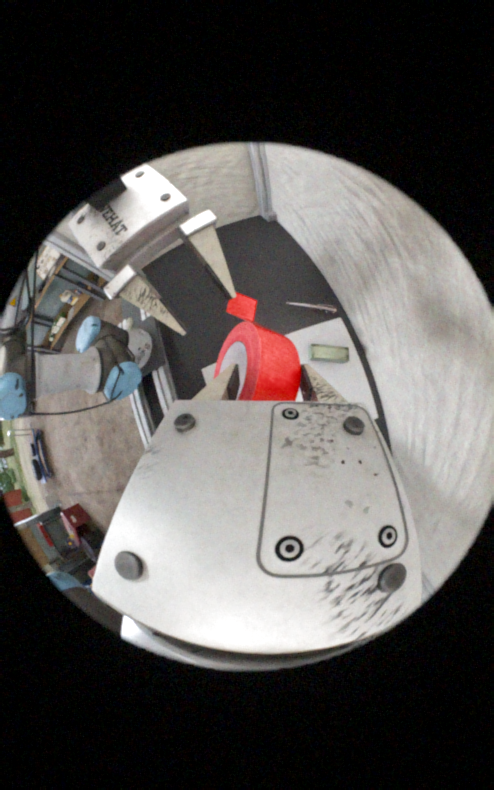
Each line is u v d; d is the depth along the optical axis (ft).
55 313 4.357
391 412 1.232
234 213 1.336
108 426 4.666
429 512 0.719
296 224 1.152
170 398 1.500
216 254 0.288
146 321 1.504
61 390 0.592
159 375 1.536
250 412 0.166
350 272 0.978
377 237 0.500
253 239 1.466
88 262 0.978
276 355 0.373
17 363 0.263
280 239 1.423
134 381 1.044
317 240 1.072
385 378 1.186
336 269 1.124
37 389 0.409
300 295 1.434
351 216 0.533
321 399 0.284
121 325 1.589
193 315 1.586
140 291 0.285
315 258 1.315
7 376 0.198
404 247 0.381
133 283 0.268
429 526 0.676
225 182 0.793
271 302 1.476
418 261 0.360
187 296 1.592
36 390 0.404
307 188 0.579
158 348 1.486
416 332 0.656
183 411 0.173
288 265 1.432
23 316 0.261
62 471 5.586
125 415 4.518
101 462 4.820
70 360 0.603
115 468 4.698
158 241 0.238
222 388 0.329
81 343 0.863
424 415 0.796
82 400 4.905
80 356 0.677
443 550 0.385
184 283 1.594
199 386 1.595
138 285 0.275
